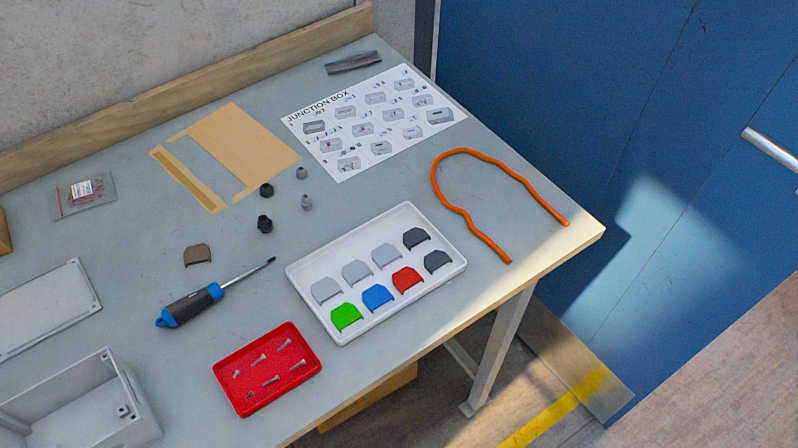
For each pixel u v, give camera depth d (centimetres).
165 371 70.6
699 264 93.8
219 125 95.0
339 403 67.9
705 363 163.7
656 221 97.0
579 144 103.1
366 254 79.5
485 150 90.8
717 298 94.4
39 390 63.0
